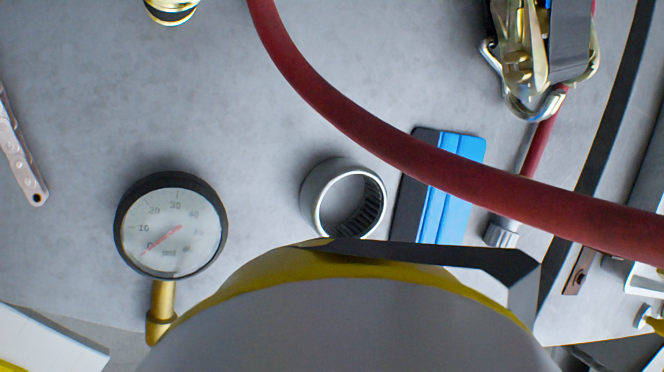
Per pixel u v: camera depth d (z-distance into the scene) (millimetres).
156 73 175
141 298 196
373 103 239
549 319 436
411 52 244
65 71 153
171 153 188
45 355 213
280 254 91
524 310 60
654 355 947
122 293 190
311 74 158
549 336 451
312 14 206
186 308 211
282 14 198
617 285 533
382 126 136
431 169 120
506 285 55
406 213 269
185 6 108
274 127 212
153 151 183
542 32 235
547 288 420
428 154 122
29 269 161
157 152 184
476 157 287
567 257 416
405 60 243
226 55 190
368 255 77
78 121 161
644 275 588
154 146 183
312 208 210
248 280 52
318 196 209
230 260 218
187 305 211
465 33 261
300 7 202
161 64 175
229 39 189
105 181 174
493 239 308
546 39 239
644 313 634
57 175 161
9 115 140
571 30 227
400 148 128
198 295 213
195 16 177
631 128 425
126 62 167
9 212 151
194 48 181
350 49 223
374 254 77
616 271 444
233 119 200
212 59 187
